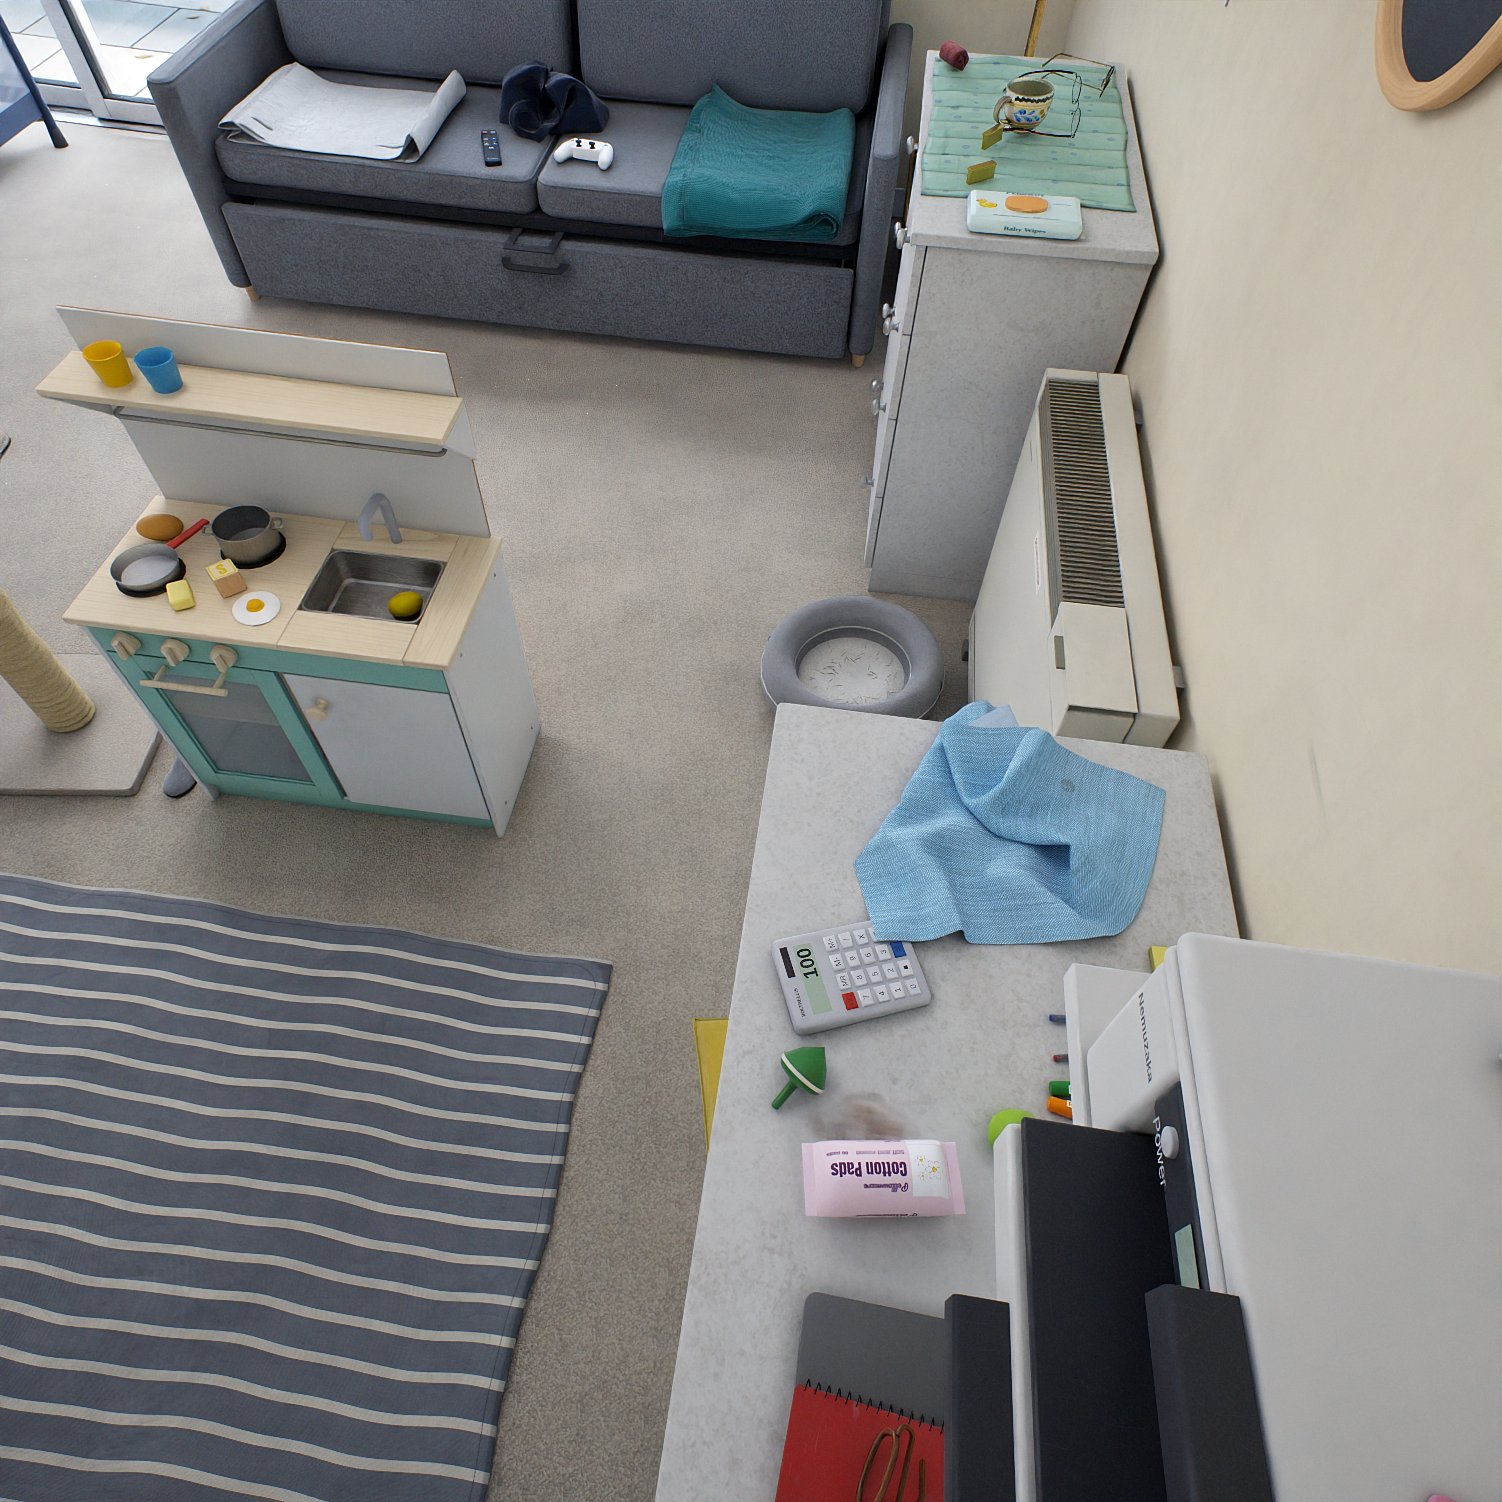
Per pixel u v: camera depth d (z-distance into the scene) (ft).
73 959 5.945
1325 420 3.532
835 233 8.798
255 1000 5.813
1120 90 6.925
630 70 9.688
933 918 3.476
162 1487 4.496
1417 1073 1.396
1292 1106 1.363
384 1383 4.725
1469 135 2.944
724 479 8.791
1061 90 6.898
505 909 6.216
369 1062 5.611
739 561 8.166
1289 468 3.756
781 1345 2.764
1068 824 3.748
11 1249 5.037
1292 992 1.461
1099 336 6.097
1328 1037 1.422
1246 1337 1.207
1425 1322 1.218
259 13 9.728
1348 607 3.207
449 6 9.531
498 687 6.030
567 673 7.393
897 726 4.073
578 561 8.117
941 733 3.928
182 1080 5.536
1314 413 3.622
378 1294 4.938
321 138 9.207
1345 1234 1.271
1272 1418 1.156
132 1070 5.561
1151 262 5.686
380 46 9.851
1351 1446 1.143
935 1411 2.634
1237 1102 1.364
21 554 7.980
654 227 9.152
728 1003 5.882
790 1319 2.801
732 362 9.871
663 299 9.430
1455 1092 1.382
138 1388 4.711
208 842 6.457
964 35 10.270
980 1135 3.108
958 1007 3.355
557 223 9.230
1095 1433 1.420
